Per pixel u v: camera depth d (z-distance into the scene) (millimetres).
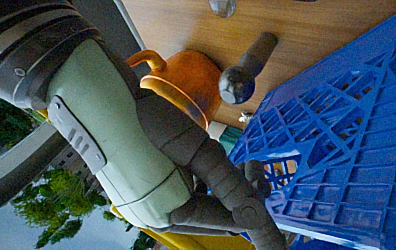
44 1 105
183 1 423
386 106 183
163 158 109
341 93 246
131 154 105
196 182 186
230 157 419
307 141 239
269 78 462
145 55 444
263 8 350
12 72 100
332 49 343
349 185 160
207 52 500
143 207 110
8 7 97
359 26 299
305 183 198
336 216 152
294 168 715
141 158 105
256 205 110
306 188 198
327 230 150
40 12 103
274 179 466
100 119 105
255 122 424
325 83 293
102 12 1231
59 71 107
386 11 275
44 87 110
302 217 180
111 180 118
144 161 105
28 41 98
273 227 113
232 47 449
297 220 178
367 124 184
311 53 368
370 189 147
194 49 515
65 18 110
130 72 118
